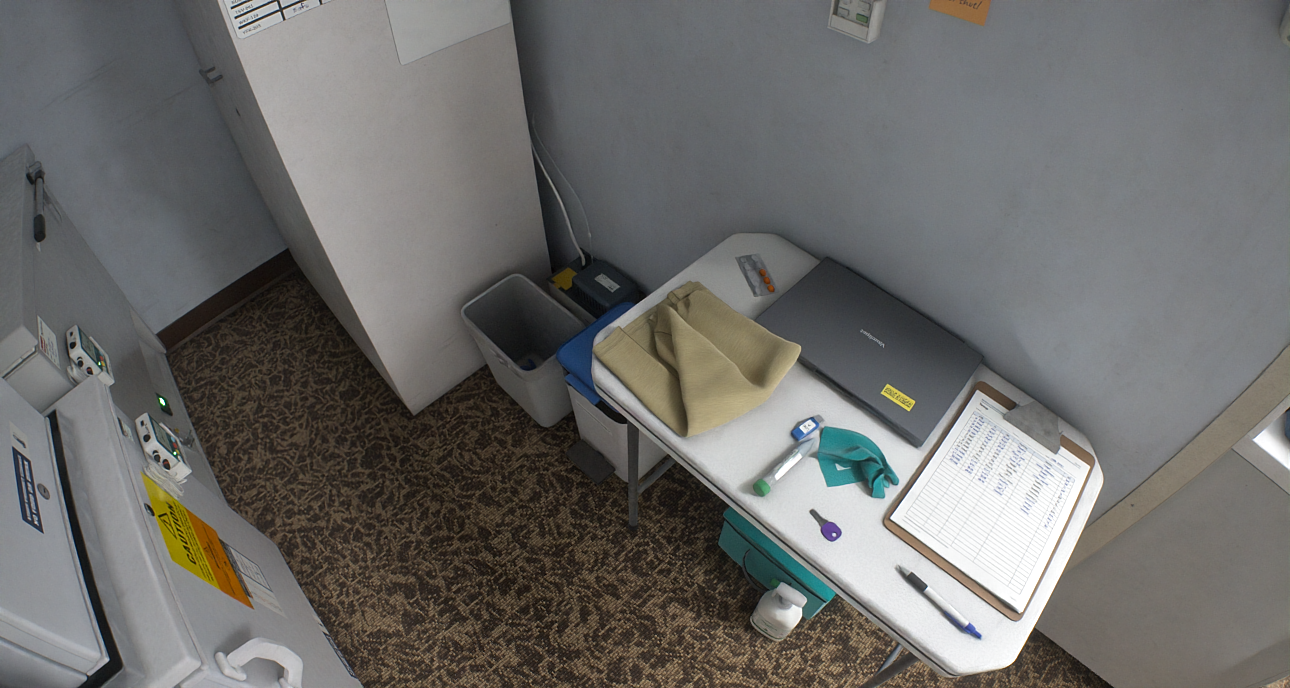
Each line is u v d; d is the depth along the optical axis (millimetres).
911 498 779
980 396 882
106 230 1514
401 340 1539
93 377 842
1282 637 684
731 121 1062
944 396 868
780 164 1038
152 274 1712
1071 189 678
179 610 641
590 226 1650
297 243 1670
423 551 1475
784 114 966
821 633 1340
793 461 810
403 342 1548
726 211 1215
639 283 1633
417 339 1581
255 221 1925
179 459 968
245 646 703
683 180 1257
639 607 1394
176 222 1695
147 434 902
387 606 1377
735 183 1149
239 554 1074
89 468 729
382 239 1324
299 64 960
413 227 1372
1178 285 624
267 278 2076
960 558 720
